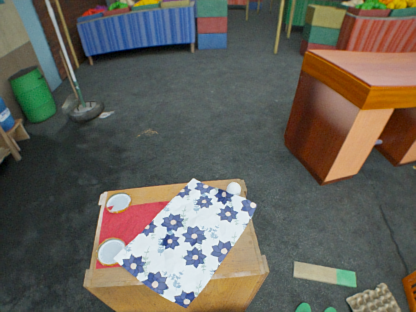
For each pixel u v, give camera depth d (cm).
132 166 175.6
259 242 130.9
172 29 296.5
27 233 147.1
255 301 112.6
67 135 212.7
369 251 121.8
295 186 153.0
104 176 171.9
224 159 172.5
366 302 103.0
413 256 116.8
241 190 70.6
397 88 91.3
